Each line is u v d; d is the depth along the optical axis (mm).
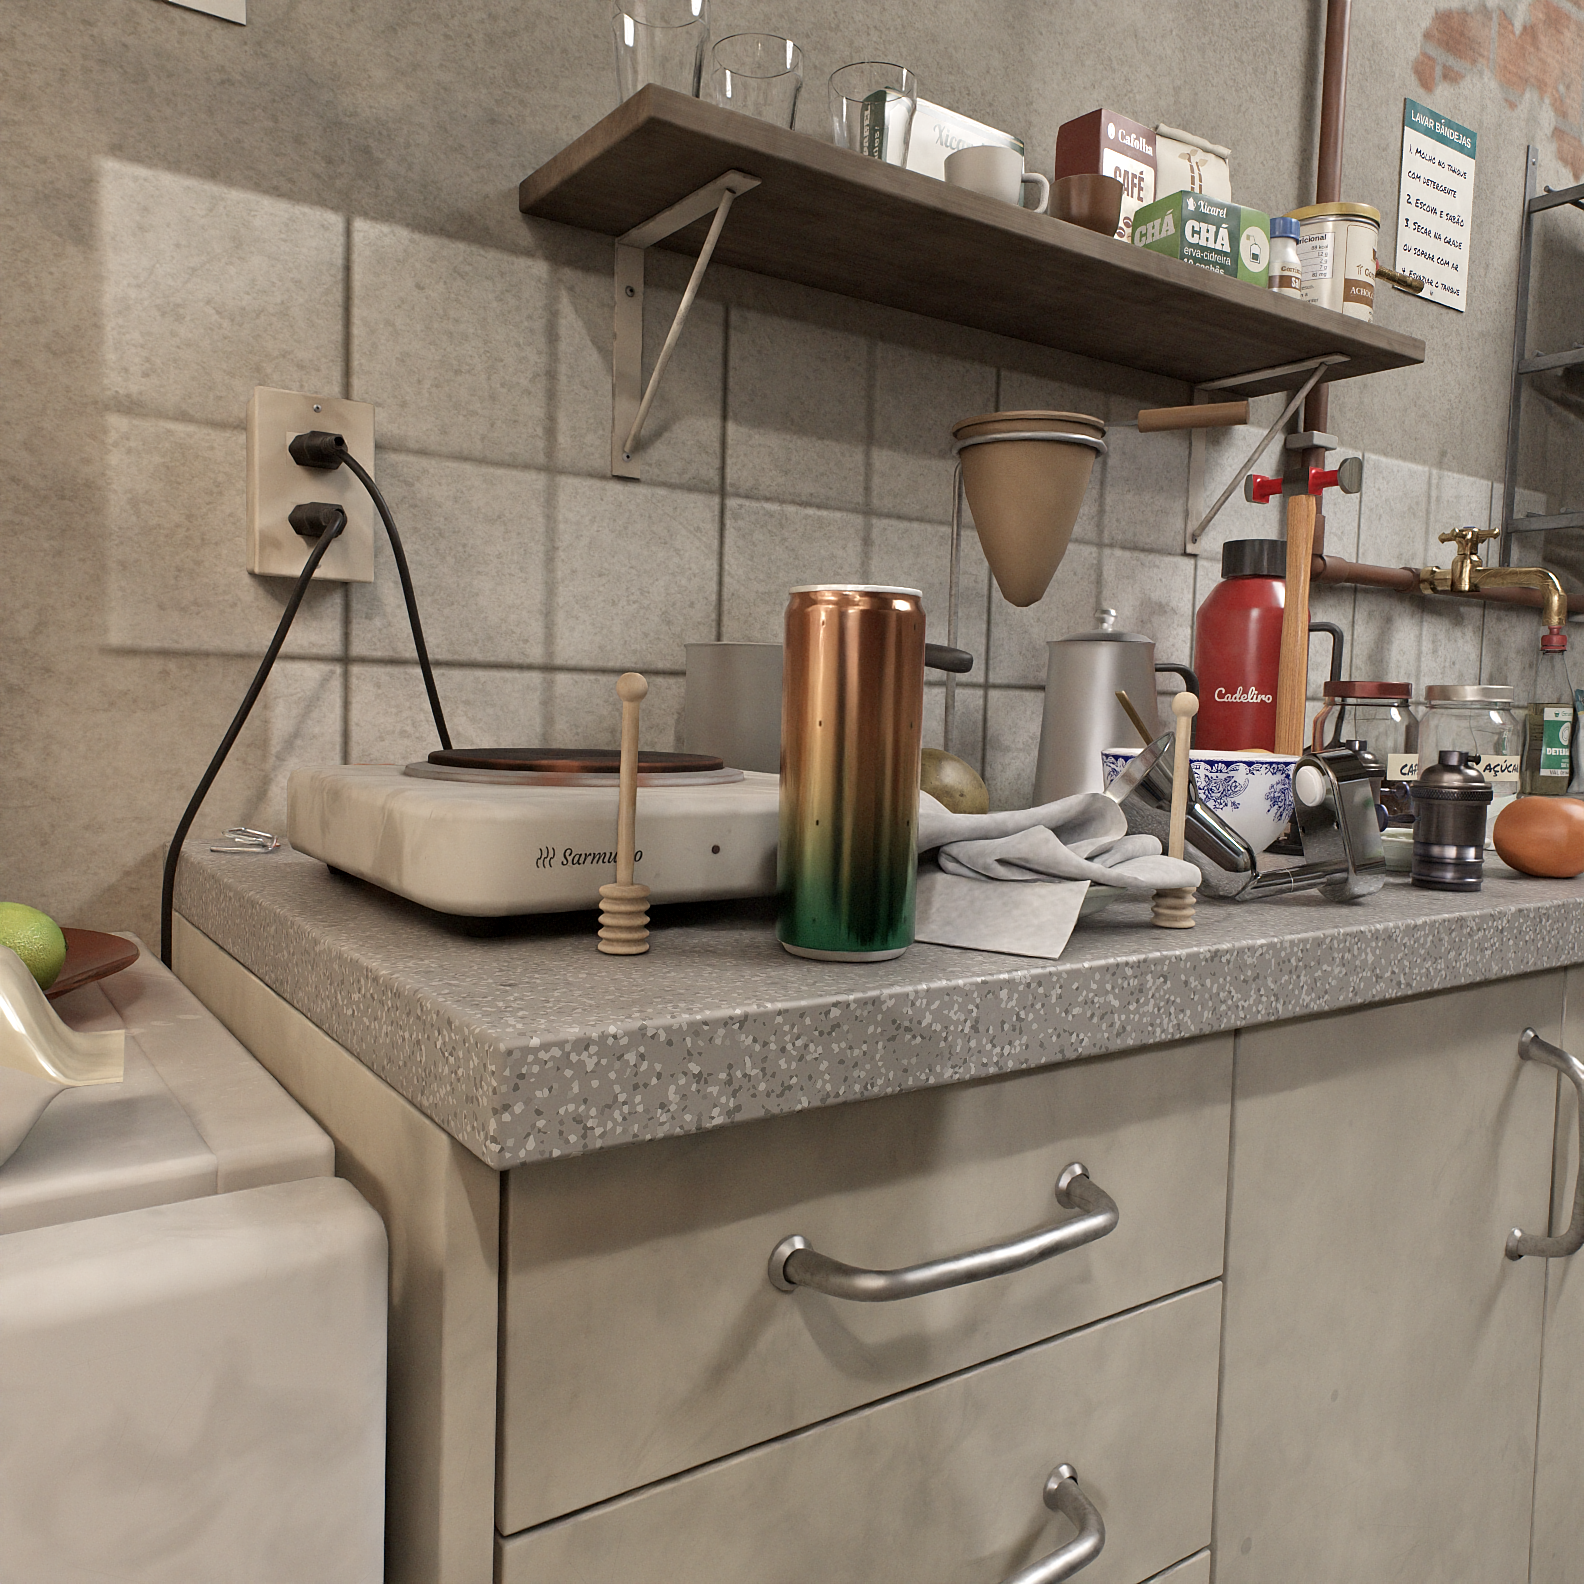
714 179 871
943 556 1197
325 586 884
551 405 968
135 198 805
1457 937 684
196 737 844
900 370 1154
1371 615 1597
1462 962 688
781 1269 488
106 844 819
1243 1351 667
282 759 876
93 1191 399
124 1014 593
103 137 793
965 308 1137
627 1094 405
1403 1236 748
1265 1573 691
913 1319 535
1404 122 1561
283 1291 370
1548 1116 839
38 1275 343
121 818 823
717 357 1047
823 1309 507
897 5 1125
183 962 780
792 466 1095
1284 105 1434
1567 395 1834
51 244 781
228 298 838
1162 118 1325
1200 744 1310
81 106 785
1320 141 1453
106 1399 346
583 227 968
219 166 830
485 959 493
